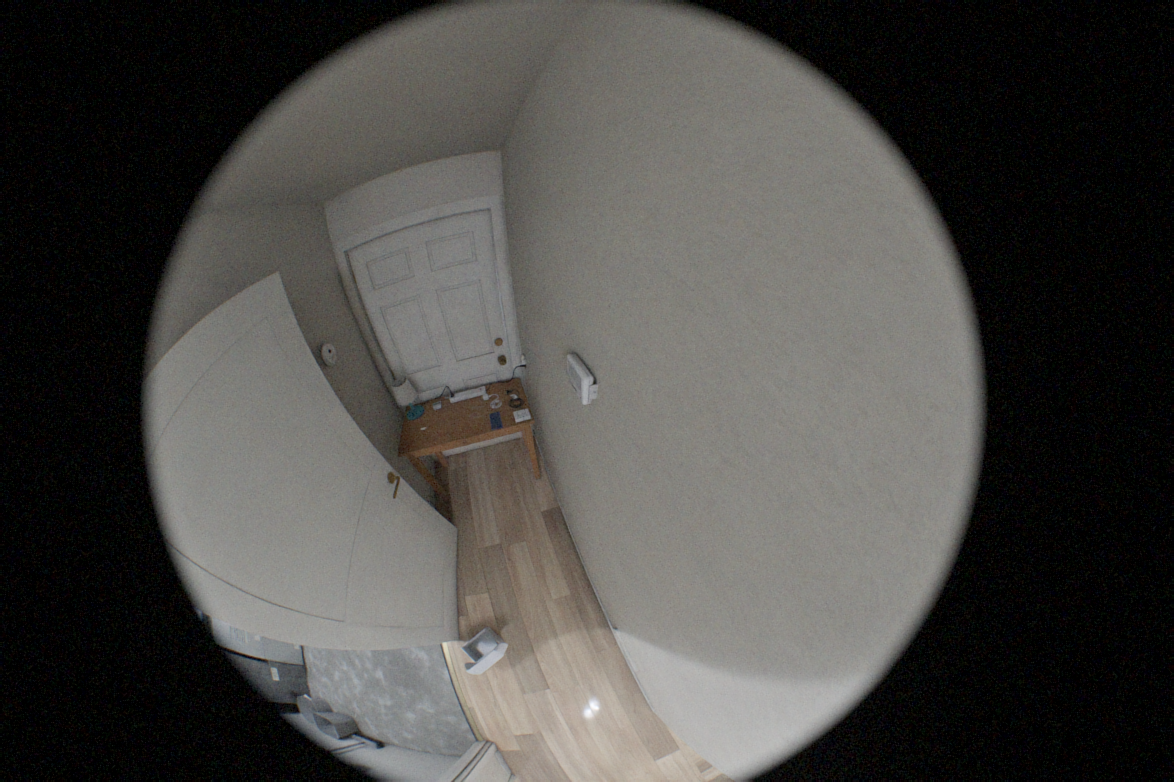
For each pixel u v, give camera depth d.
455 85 0.179
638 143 0.158
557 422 1.057
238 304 0.173
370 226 0.811
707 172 0.116
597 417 0.557
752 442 0.172
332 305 0.850
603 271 0.350
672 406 0.283
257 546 0.172
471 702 0.618
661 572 0.385
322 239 0.647
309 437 0.501
